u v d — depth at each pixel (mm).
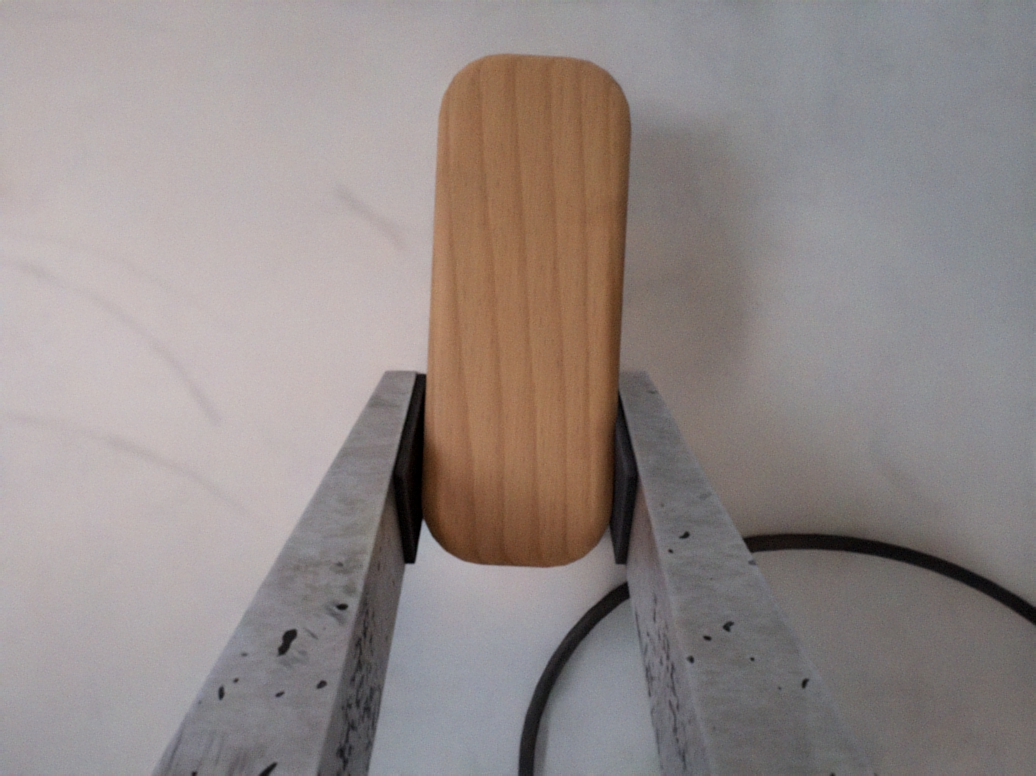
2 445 152
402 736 155
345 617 84
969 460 156
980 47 154
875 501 156
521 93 118
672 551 93
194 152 151
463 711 155
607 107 119
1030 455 156
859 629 156
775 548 152
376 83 152
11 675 153
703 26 153
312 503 102
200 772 68
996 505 156
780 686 76
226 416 153
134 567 153
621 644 155
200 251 152
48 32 150
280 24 151
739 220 154
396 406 124
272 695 75
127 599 153
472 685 155
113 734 154
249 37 151
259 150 151
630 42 153
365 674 90
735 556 93
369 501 102
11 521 152
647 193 153
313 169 152
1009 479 156
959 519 156
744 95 153
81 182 151
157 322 152
